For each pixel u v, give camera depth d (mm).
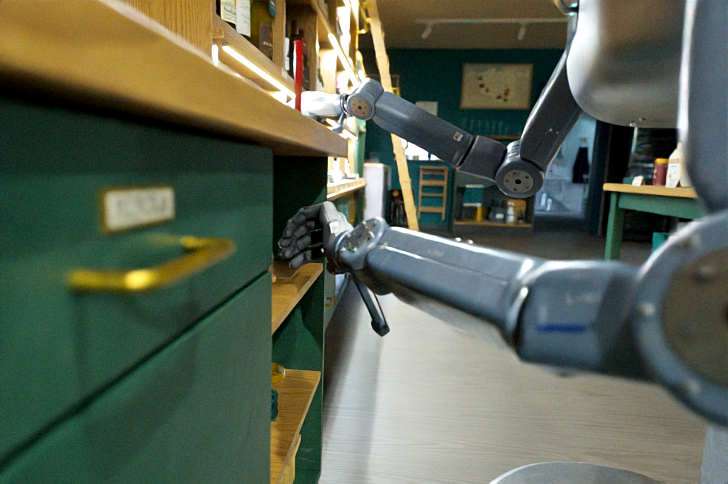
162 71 236
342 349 2203
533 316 344
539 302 344
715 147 264
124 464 264
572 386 1906
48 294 201
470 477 1316
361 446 1441
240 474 470
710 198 261
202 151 345
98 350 236
